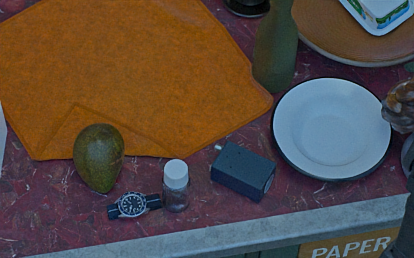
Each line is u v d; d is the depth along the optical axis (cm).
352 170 154.5
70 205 153.8
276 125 157.9
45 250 150.0
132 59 167.1
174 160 147.5
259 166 153.3
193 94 163.9
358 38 168.4
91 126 151.6
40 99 162.9
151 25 170.6
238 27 171.1
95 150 149.9
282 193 155.7
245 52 168.6
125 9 172.2
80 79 165.0
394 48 165.0
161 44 168.5
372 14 165.5
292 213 154.1
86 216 153.0
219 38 169.6
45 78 164.9
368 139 158.9
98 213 153.3
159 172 157.0
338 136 160.6
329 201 155.1
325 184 156.6
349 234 155.2
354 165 155.3
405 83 151.8
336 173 154.2
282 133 157.6
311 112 162.2
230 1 173.0
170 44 168.8
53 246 150.4
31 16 171.1
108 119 161.1
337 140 160.3
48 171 156.7
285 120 159.0
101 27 170.2
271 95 161.4
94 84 164.5
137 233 151.8
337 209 154.6
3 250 149.9
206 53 168.0
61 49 167.8
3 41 168.4
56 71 165.7
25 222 152.2
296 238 152.8
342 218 153.8
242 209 154.2
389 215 154.2
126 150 157.4
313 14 169.1
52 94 163.4
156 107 162.6
